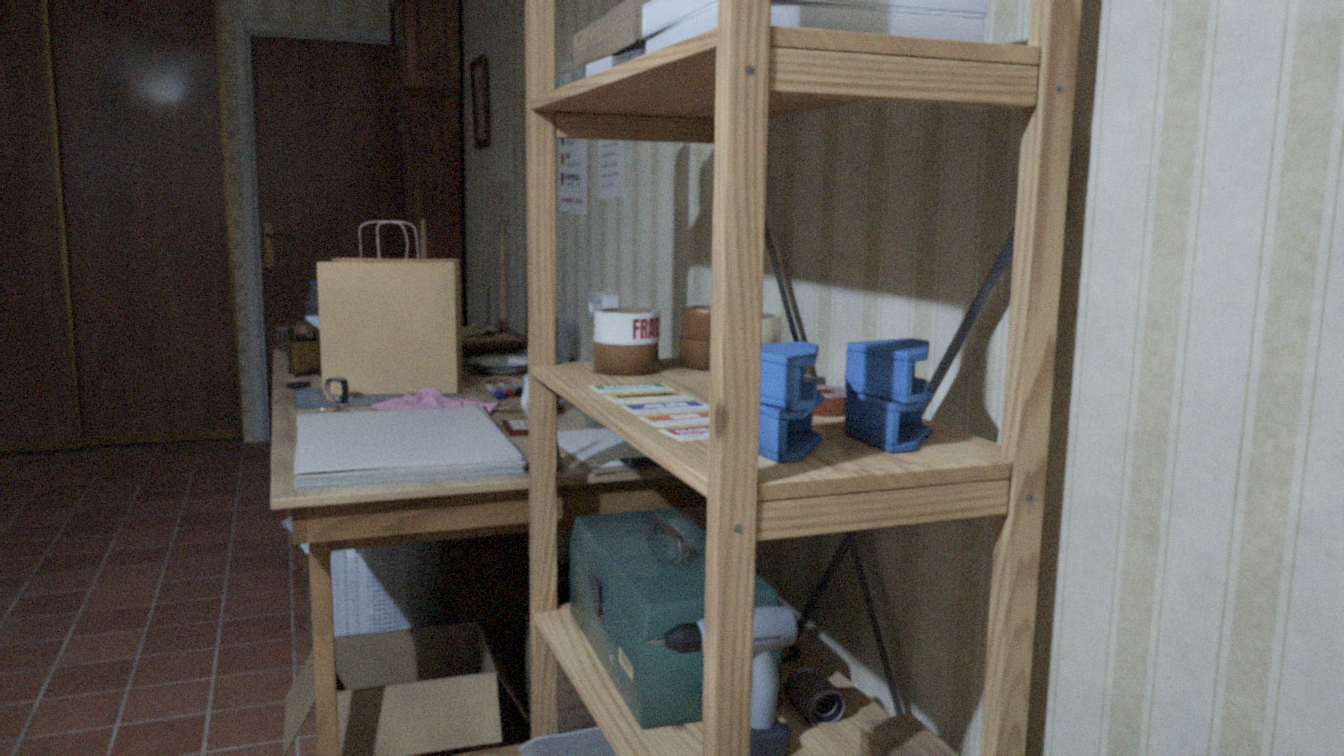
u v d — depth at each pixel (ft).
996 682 3.743
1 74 15.668
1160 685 3.358
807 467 3.484
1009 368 3.600
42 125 15.953
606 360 5.264
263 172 17.167
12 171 15.913
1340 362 2.738
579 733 5.764
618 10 4.433
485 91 13.181
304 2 16.887
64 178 16.279
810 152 5.393
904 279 4.633
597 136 5.493
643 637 4.436
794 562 5.772
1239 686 3.076
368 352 8.321
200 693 8.700
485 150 13.681
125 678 8.951
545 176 5.416
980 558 4.209
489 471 5.946
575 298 9.822
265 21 16.701
